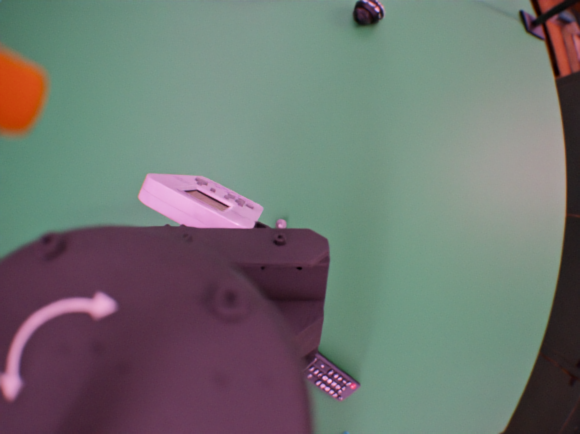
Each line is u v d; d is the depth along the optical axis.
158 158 0.376
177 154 0.376
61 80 0.358
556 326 0.975
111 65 0.359
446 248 0.393
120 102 0.366
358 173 0.382
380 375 0.410
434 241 0.392
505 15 0.355
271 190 0.382
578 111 0.842
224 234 0.115
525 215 0.391
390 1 0.357
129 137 0.372
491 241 0.394
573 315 0.867
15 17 0.328
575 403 0.651
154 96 0.367
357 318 0.400
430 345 0.407
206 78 0.367
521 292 0.404
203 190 0.206
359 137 0.378
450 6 0.356
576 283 0.889
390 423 0.422
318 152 0.379
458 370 0.414
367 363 0.408
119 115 0.368
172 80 0.366
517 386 0.427
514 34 0.360
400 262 0.394
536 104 0.373
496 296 0.403
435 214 0.388
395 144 0.379
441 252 0.394
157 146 0.374
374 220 0.388
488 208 0.389
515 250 0.396
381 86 0.371
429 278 0.397
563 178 0.387
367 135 0.378
